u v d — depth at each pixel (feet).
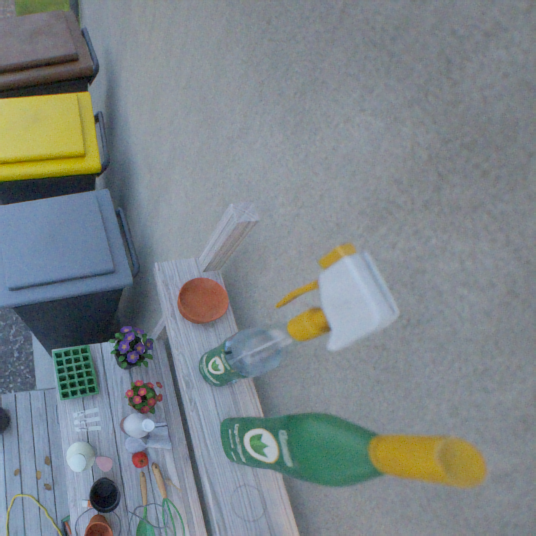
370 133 0.706
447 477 0.420
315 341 0.962
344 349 0.859
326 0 0.767
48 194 2.866
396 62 0.634
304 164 0.907
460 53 0.535
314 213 0.896
